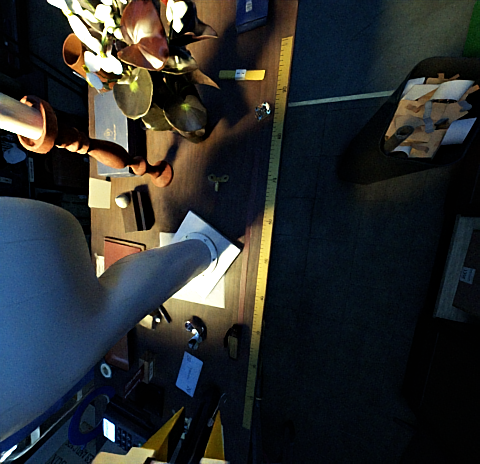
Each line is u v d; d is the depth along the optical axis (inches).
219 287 15.03
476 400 27.01
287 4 11.46
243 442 15.69
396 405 42.27
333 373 46.48
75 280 4.76
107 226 18.96
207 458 4.87
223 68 13.23
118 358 20.06
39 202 4.60
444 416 31.27
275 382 52.11
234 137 13.43
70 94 69.94
